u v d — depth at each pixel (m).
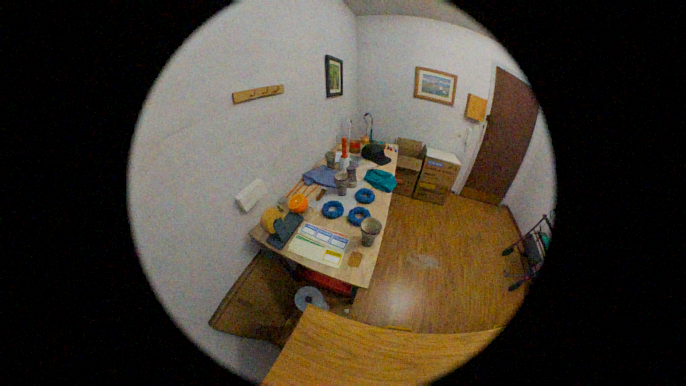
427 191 1.753
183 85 0.198
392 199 1.928
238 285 0.535
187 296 0.265
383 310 0.886
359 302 0.960
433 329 0.662
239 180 0.541
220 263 0.465
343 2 0.676
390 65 1.319
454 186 1.889
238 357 0.232
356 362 0.178
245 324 0.488
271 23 0.349
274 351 0.492
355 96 1.656
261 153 0.629
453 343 0.159
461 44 0.757
